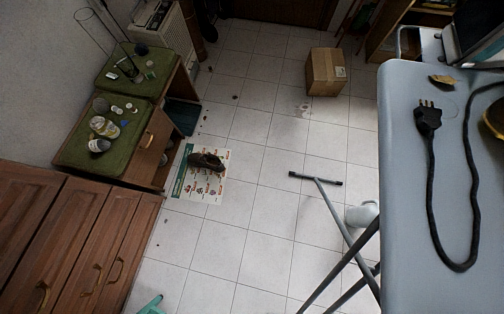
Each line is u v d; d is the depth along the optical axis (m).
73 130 0.851
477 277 0.215
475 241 0.223
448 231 0.232
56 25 0.729
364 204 1.010
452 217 0.238
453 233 0.231
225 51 1.568
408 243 0.229
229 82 1.451
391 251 0.228
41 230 0.471
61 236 0.526
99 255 0.681
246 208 1.113
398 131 0.282
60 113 0.806
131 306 0.954
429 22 1.285
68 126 0.849
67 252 0.558
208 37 1.561
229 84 1.444
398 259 0.223
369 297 0.946
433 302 0.207
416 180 0.255
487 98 0.299
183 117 1.331
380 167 0.277
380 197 0.263
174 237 1.065
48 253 0.503
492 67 0.332
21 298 0.463
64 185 0.505
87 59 0.870
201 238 1.060
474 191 0.243
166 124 1.021
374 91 1.391
